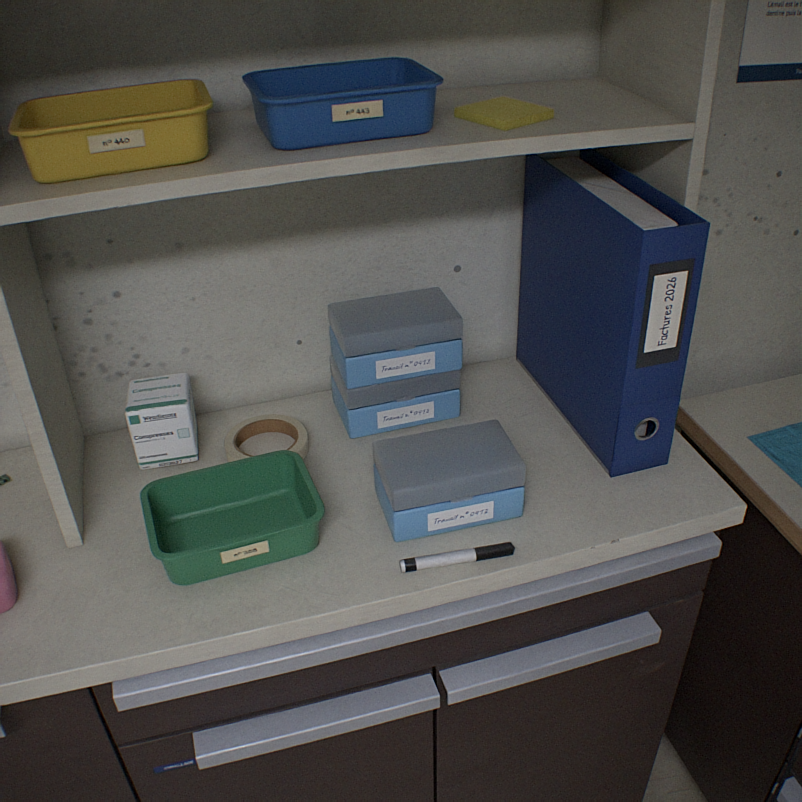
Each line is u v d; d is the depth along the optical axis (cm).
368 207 105.5
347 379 103.5
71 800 91.7
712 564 133.3
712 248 125.7
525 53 100.5
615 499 97.8
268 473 97.9
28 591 86.7
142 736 89.2
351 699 95.1
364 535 93.7
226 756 90.0
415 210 107.6
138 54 87.4
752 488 115.5
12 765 85.7
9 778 86.7
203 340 108.3
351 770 104.4
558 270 104.3
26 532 94.4
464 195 108.6
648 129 86.3
